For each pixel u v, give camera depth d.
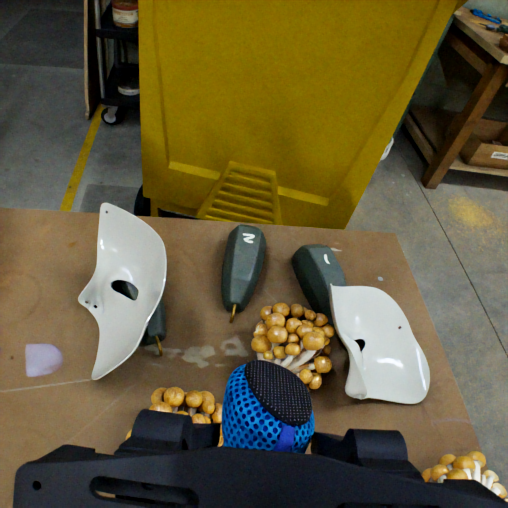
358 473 0.103
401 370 0.475
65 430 0.369
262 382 0.207
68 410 0.382
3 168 1.729
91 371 0.414
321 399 0.437
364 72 1.011
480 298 1.691
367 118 1.107
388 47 0.952
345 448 0.153
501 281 1.788
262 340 0.404
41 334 0.431
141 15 0.969
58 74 2.365
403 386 0.461
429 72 2.438
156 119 1.200
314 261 0.513
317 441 0.197
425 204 2.086
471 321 1.594
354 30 0.937
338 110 1.104
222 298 0.503
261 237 0.528
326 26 0.941
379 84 1.027
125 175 1.832
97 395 0.398
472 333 1.552
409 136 2.569
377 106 1.075
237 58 1.040
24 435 0.358
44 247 0.511
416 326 0.528
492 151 2.073
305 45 0.985
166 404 0.339
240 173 1.312
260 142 1.227
